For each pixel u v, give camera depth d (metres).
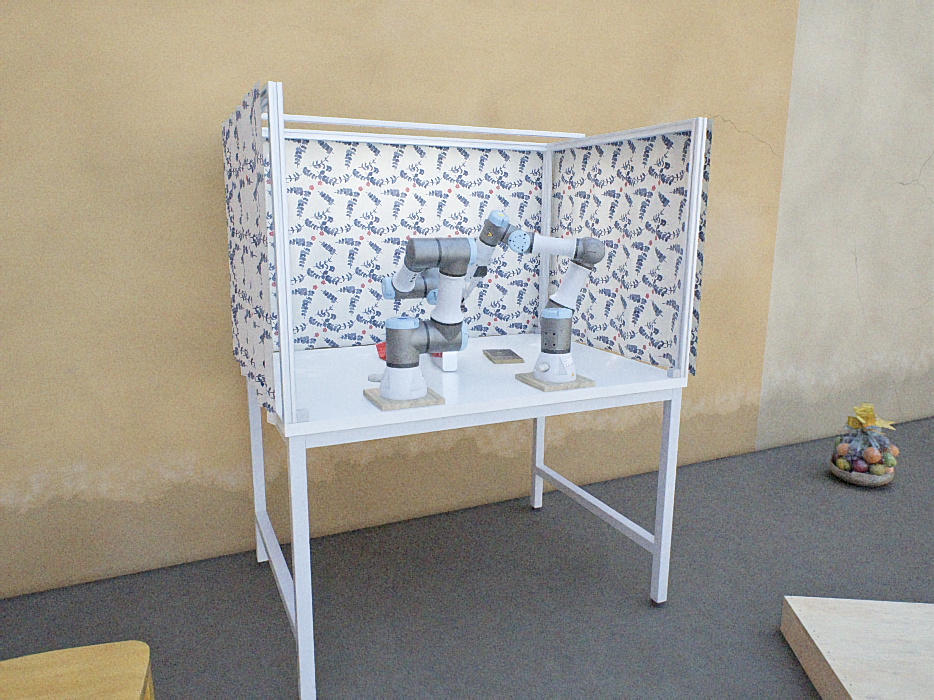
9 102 2.054
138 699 1.183
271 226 2.378
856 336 3.984
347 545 2.688
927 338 4.289
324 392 1.907
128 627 2.149
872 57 3.611
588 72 2.890
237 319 2.187
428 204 2.599
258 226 1.653
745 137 3.334
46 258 2.170
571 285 2.062
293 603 1.900
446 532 2.804
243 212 1.855
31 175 2.112
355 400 1.828
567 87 2.860
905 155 3.873
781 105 3.396
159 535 2.481
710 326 3.467
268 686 1.886
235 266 2.149
